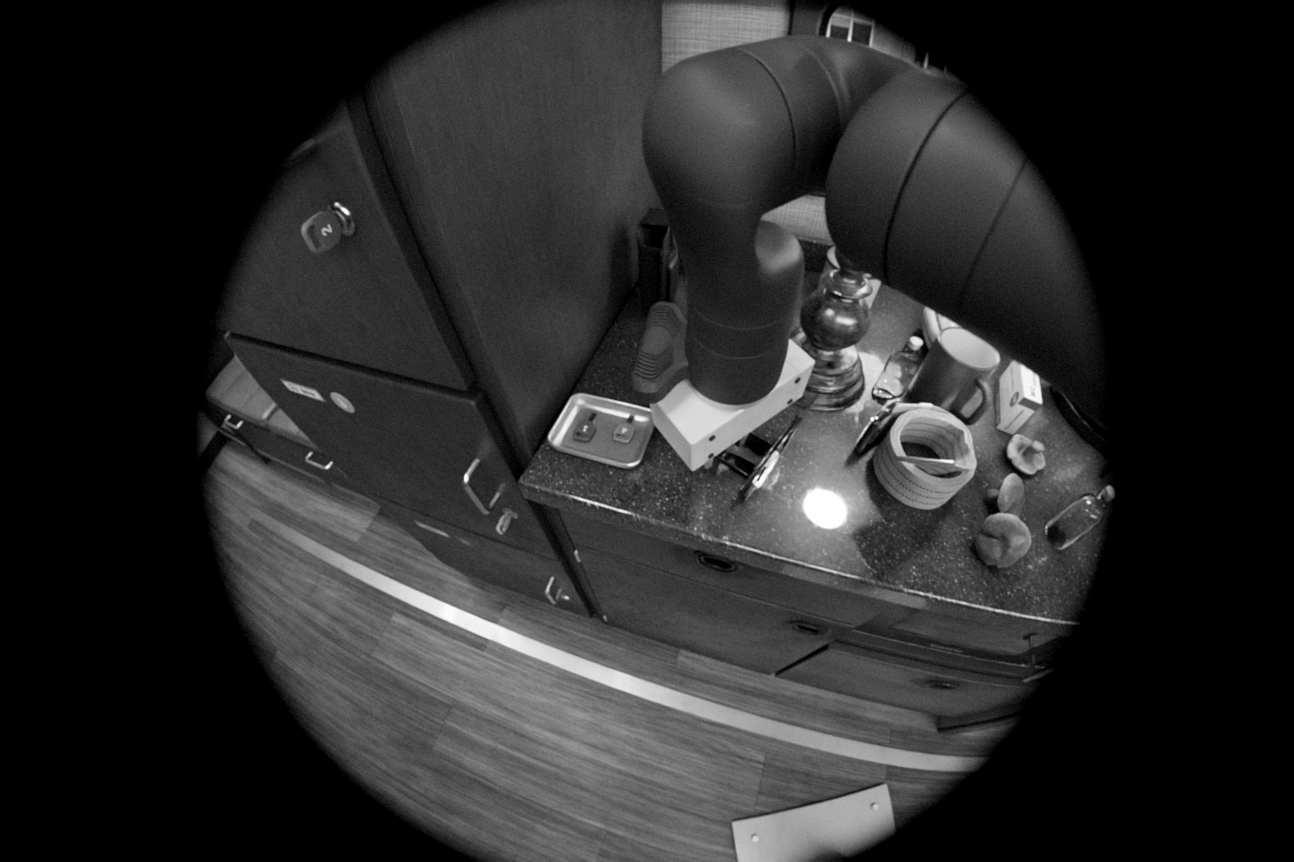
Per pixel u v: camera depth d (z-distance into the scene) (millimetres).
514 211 346
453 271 299
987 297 94
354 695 1050
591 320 570
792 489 458
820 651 724
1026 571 389
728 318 228
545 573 854
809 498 450
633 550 581
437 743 992
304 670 1075
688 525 431
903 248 108
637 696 1086
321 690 1045
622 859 838
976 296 97
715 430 308
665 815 907
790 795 927
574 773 966
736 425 327
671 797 933
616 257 603
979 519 430
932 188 93
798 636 672
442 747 987
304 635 1144
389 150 231
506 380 402
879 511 439
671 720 1049
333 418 566
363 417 522
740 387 278
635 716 1055
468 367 382
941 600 379
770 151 139
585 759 987
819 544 417
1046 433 506
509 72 283
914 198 98
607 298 608
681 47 546
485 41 246
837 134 149
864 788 923
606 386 559
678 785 951
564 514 555
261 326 424
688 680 1112
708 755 994
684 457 342
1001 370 584
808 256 727
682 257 218
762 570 499
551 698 1080
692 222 173
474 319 335
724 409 312
